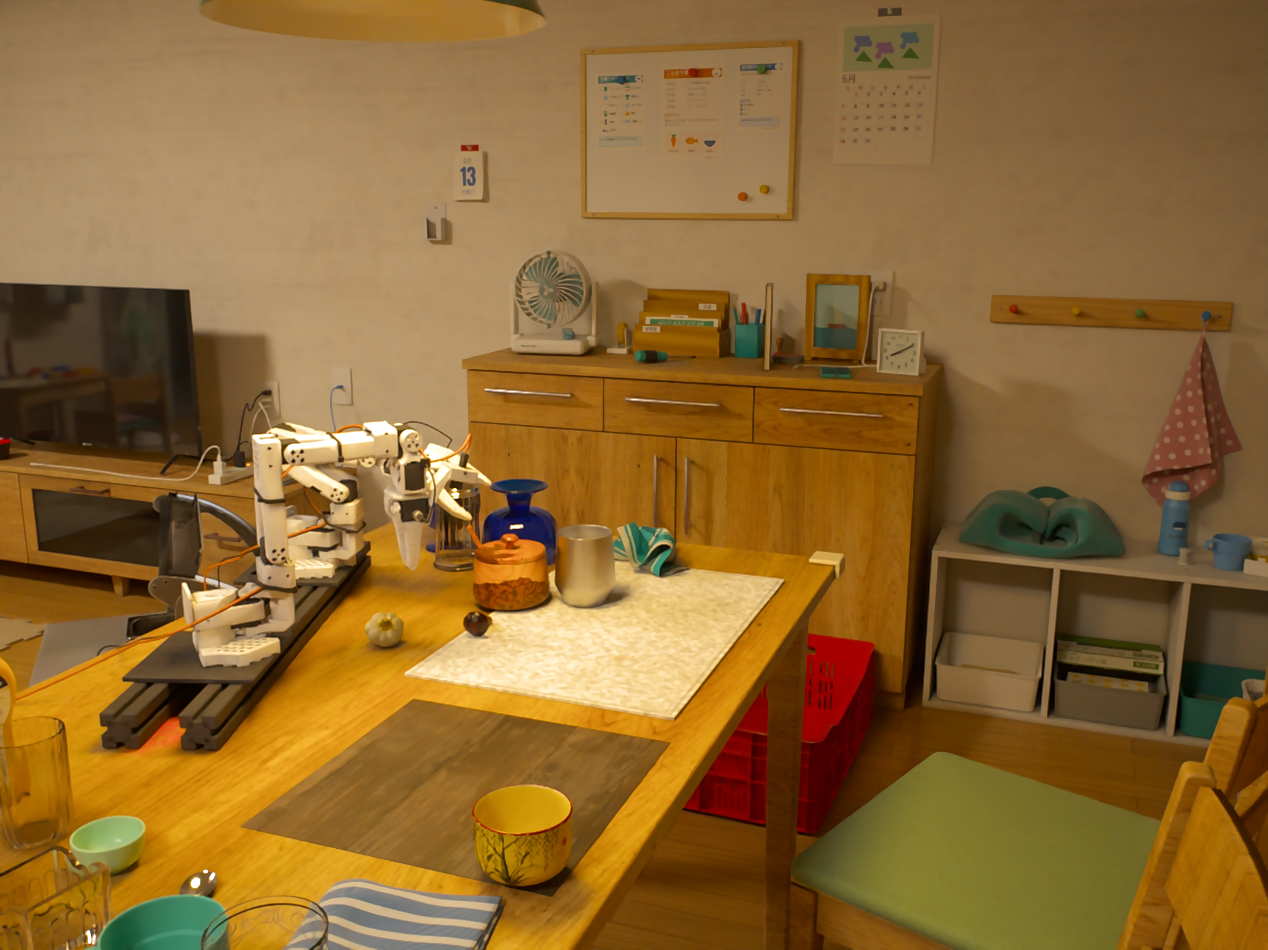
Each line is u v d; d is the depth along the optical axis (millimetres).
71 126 3962
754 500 2952
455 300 3590
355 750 1229
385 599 1698
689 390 2951
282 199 3731
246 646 1346
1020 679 2937
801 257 3192
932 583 2951
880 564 2872
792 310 3231
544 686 1386
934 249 3066
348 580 1729
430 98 3478
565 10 3278
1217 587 2976
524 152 3410
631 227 3344
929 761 1791
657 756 1219
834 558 1877
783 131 3130
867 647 2875
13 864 1016
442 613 1641
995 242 3010
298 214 3722
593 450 3080
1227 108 2767
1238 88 2751
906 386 2750
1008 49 2905
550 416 3103
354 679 1413
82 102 3925
